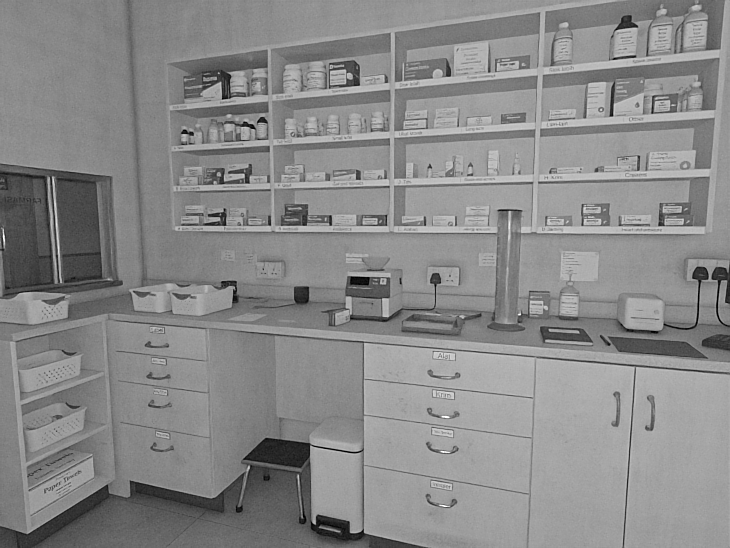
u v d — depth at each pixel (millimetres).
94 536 1940
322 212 2350
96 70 2422
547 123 1779
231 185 2257
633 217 1735
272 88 2140
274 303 2354
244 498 2210
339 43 2050
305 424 2525
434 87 1949
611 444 1476
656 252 1901
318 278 2406
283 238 2446
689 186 1832
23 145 2085
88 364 2145
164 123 2610
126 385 2113
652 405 1393
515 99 2003
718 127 1607
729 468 1378
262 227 2227
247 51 2153
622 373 1444
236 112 2385
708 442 1389
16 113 2052
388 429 1719
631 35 1675
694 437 1399
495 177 1861
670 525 1446
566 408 1509
